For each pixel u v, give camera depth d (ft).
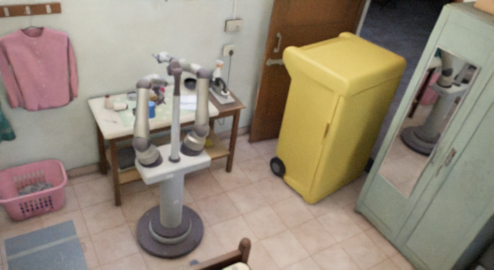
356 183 13.162
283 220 11.501
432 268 10.007
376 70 10.261
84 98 10.497
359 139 11.717
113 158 10.064
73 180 11.721
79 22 9.274
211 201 11.739
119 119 10.001
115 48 10.102
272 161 12.809
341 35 12.174
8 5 8.305
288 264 10.337
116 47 10.100
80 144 11.287
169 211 9.815
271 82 12.819
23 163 10.733
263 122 13.802
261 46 12.507
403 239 10.596
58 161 10.876
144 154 8.459
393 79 10.982
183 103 10.874
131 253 10.019
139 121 8.279
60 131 10.720
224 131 13.977
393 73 10.771
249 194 12.157
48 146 10.808
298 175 12.232
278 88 13.074
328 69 9.943
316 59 10.319
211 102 11.199
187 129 13.027
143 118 8.313
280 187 12.567
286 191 12.459
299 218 11.638
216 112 10.820
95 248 10.005
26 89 9.348
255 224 11.256
